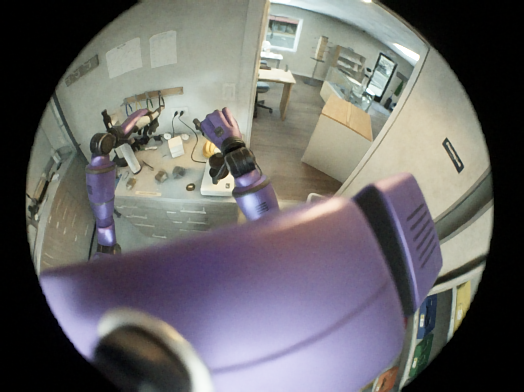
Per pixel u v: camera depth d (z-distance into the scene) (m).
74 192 0.973
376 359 0.070
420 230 0.166
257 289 0.103
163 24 0.357
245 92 0.809
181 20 0.371
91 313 0.063
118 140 0.429
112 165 0.445
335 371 0.069
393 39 1.266
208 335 0.083
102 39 0.230
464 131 0.261
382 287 0.108
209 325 0.086
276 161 2.204
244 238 0.120
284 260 0.114
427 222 0.176
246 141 1.144
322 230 0.128
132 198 0.794
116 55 0.399
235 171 0.557
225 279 0.104
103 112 0.541
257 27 0.469
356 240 0.127
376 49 2.679
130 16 0.205
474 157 0.229
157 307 0.086
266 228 0.127
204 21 0.411
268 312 0.095
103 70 0.439
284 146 2.365
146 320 0.077
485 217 0.171
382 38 1.769
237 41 0.544
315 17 2.297
